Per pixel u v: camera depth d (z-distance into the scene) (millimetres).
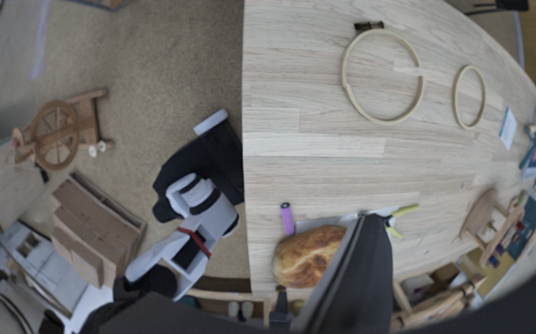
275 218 381
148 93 1048
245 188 352
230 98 1101
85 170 1221
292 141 322
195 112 1120
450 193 392
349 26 250
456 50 253
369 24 238
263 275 455
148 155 1208
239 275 1719
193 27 917
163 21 877
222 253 1584
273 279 464
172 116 1119
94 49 865
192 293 1490
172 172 1082
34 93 858
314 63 274
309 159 335
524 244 752
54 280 1036
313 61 273
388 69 277
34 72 772
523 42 650
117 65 946
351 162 341
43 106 564
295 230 396
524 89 265
